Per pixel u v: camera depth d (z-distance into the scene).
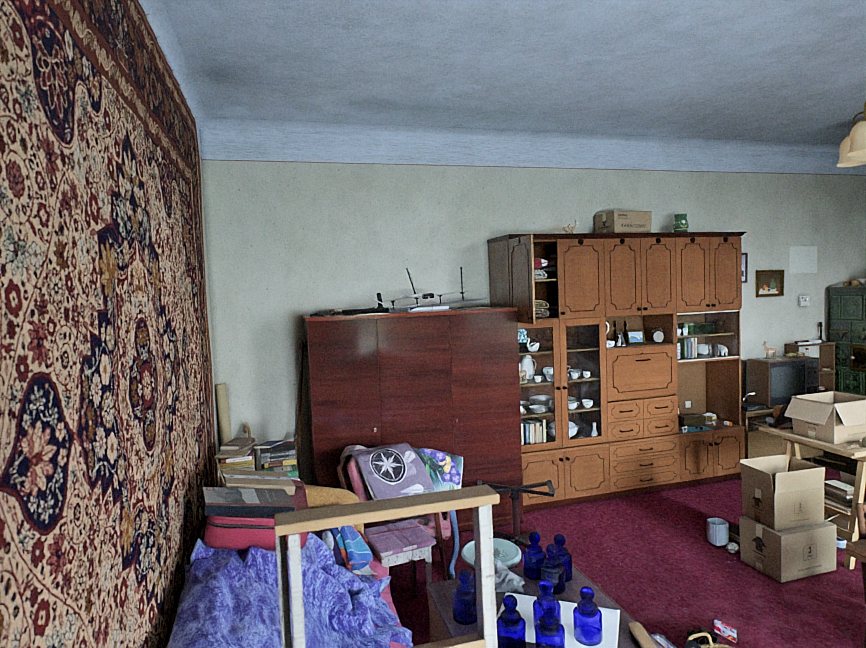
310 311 4.429
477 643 1.173
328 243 4.444
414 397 4.070
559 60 3.313
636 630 2.116
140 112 2.180
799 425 3.769
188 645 1.712
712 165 5.387
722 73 3.623
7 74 1.086
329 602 2.349
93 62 1.636
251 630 1.839
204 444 3.392
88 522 1.363
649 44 3.137
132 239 1.945
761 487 3.493
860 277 5.954
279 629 1.918
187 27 2.738
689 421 5.080
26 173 1.144
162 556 2.120
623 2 2.656
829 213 5.801
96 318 1.533
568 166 4.977
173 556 2.352
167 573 2.219
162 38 2.768
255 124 4.240
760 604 3.141
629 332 4.965
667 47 3.187
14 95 1.111
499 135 4.777
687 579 3.433
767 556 3.436
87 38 1.590
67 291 1.299
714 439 4.967
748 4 2.721
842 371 5.651
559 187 4.963
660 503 4.622
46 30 1.273
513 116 4.369
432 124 4.499
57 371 1.226
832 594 3.213
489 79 3.573
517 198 4.860
